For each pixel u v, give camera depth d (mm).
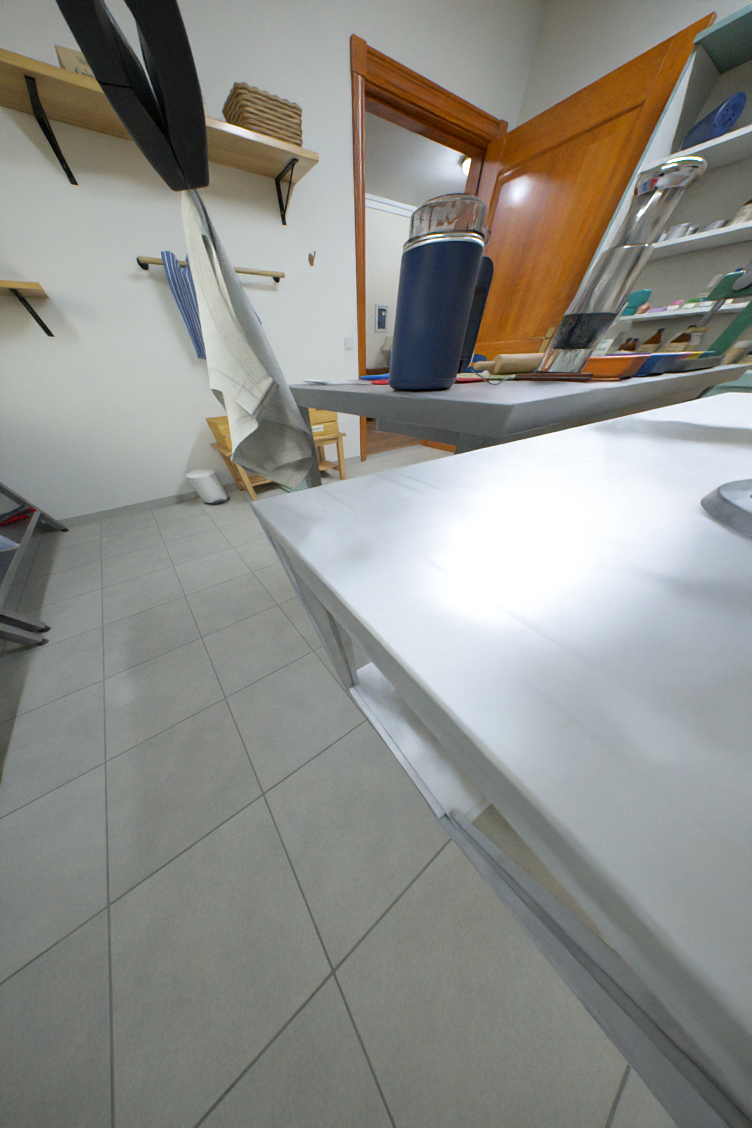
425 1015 393
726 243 1188
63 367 1220
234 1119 343
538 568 100
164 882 503
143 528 1644
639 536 115
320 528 129
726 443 223
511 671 67
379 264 3192
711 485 155
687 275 1316
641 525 122
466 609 85
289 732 702
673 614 80
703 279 1291
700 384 547
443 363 338
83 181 946
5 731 727
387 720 602
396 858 518
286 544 124
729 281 592
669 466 183
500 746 54
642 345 1477
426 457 2656
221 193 1114
